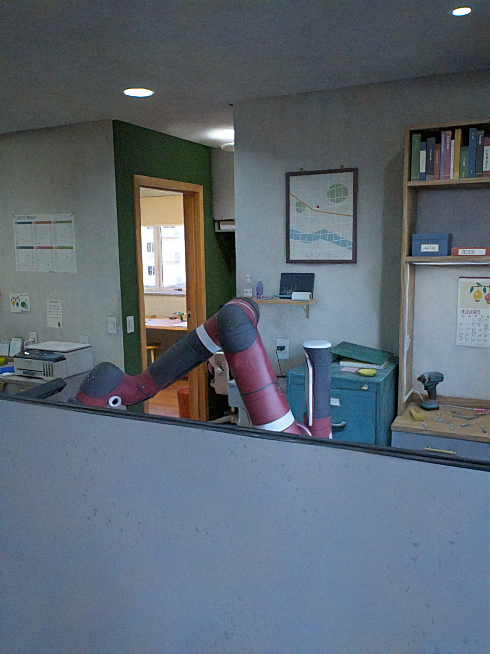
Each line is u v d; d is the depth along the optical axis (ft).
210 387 16.791
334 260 10.446
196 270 15.950
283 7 6.472
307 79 9.378
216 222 16.373
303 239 10.680
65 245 13.281
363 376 8.736
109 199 12.547
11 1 6.205
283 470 1.650
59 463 2.036
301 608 1.693
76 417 1.964
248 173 11.016
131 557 1.944
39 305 13.917
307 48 7.865
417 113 9.529
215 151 15.988
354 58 8.329
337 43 7.683
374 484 1.543
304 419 5.400
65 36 7.274
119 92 10.010
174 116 11.979
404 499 1.510
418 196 9.685
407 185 8.831
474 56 8.320
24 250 13.871
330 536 1.623
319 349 5.214
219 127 13.201
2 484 2.190
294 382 9.071
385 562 1.561
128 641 2.005
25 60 8.197
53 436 2.030
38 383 12.016
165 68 8.672
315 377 5.260
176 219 22.040
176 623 1.906
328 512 1.615
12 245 14.027
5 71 8.701
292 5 6.421
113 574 1.991
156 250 23.210
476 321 9.561
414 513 1.502
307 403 5.333
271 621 1.741
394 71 9.004
